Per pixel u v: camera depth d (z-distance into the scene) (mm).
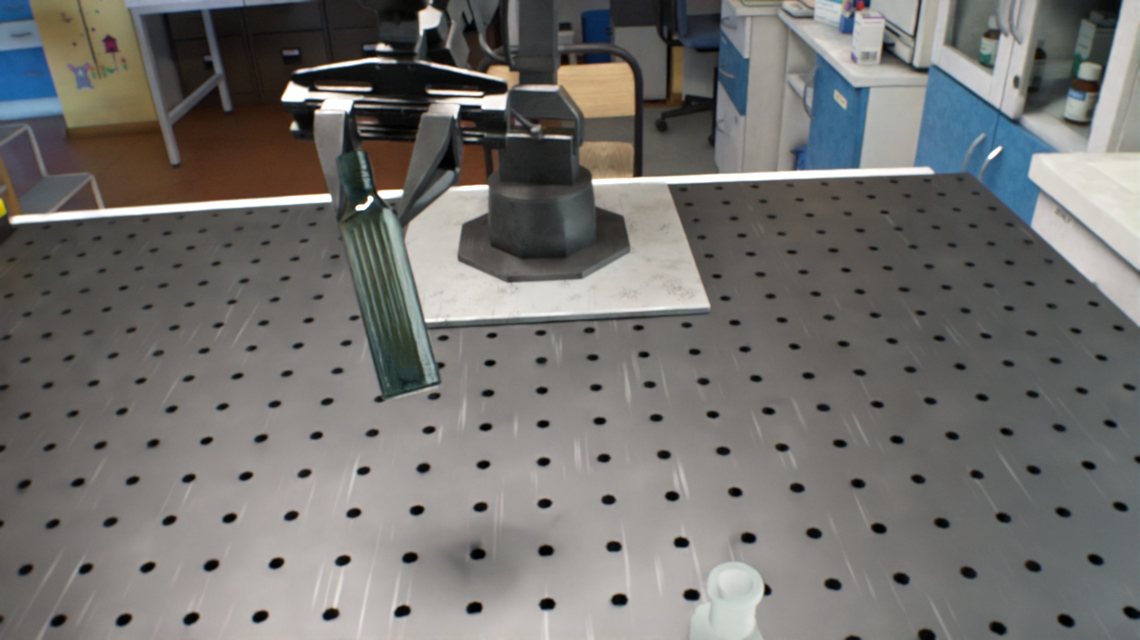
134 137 4073
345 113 541
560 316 902
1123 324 866
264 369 847
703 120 3931
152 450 743
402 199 520
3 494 696
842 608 577
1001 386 783
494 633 571
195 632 574
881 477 686
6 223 1139
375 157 3669
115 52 3932
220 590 606
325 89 577
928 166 1902
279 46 4263
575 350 858
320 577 616
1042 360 816
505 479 701
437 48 591
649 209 1114
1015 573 594
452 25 605
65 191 2945
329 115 537
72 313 957
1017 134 1502
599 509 668
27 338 913
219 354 873
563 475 703
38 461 733
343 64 561
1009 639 547
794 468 700
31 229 1166
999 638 548
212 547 643
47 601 597
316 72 566
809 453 715
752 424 750
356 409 787
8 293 1005
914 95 1965
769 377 809
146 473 717
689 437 738
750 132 2820
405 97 563
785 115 2762
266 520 667
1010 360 818
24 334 921
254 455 735
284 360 860
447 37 596
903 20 1977
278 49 4271
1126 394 765
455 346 872
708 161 3494
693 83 4063
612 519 658
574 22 4877
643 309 903
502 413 775
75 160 3839
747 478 692
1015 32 1452
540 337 881
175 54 4261
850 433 735
